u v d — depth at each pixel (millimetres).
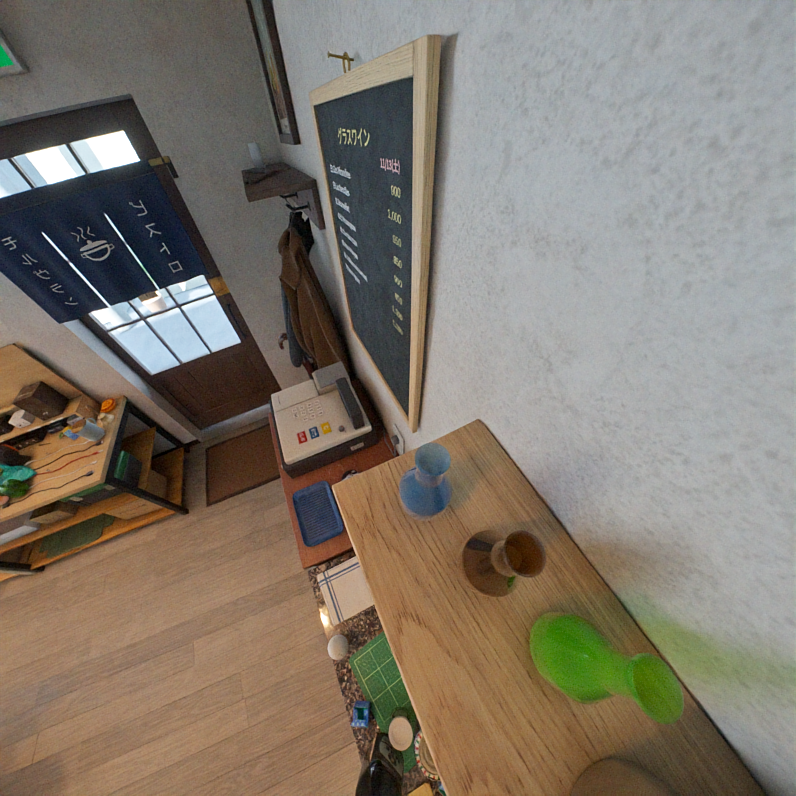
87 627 1295
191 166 971
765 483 100
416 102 194
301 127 615
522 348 229
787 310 80
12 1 524
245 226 1229
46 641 1242
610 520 193
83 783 899
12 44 570
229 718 1065
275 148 1054
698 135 84
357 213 440
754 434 99
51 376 1220
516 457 295
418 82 182
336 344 1048
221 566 1525
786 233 74
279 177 752
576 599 208
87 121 808
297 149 747
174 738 1012
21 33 565
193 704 1096
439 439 327
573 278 160
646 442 149
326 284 1160
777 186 72
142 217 959
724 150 80
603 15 91
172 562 1539
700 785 130
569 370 189
